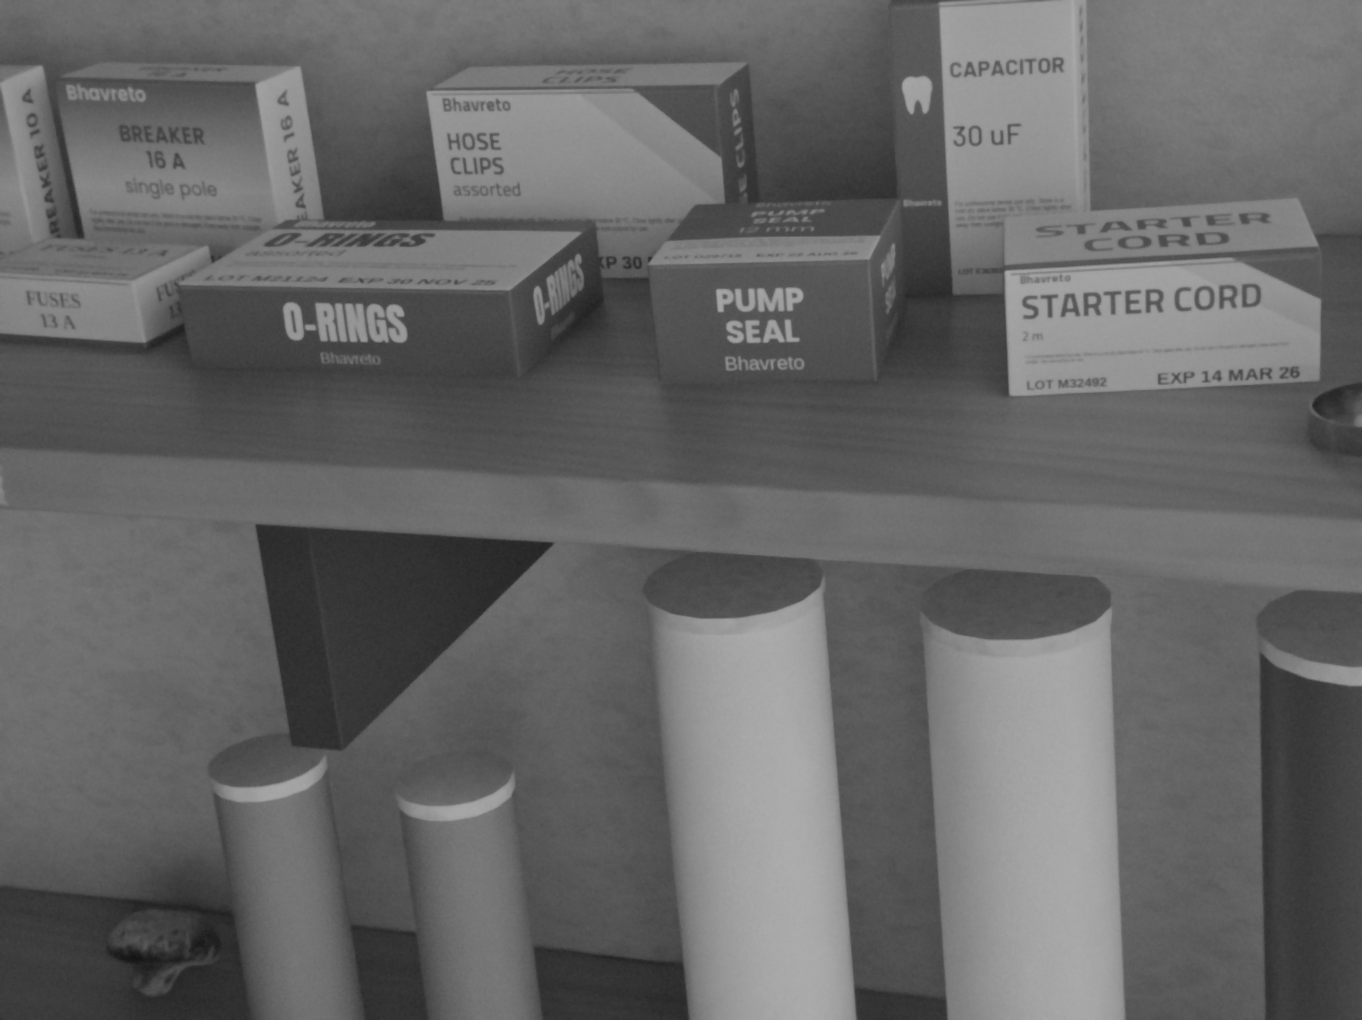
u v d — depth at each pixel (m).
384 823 1.123
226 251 0.938
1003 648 0.796
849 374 0.767
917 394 0.752
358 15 0.972
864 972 1.062
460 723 1.087
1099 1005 0.853
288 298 0.817
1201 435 0.698
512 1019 0.952
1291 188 0.871
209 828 1.160
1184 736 0.966
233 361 0.833
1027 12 0.800
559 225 0.858
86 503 0.777
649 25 0.931
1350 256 0.842
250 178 0.920
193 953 1.094
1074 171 0.817
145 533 1.107
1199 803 0.975
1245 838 0.974
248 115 0.910
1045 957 0.838
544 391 0.785
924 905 1.038
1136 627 0.955
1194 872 0.987
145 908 1.182
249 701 1.123
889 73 0.905
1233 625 0.941
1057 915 0.833
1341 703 0.763
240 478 0.753
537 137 0.886
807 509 0.689
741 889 0.869
